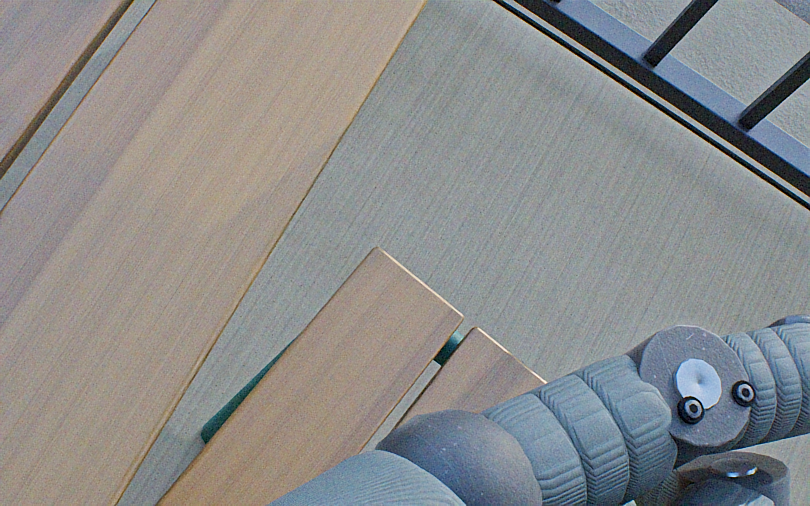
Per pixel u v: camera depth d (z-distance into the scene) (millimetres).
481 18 1427
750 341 197
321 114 496
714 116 1325
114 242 458
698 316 1376
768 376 194
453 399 773
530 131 1396
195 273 462
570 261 1357
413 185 1338
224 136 482
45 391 434
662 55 1306
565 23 1323
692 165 1438
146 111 477
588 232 1374
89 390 438
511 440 174
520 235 1352
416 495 163
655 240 1393
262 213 476
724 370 191
